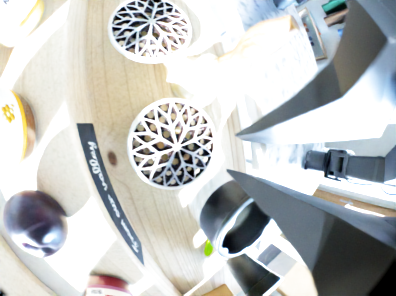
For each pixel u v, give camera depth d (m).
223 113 0.221
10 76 0.054
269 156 0.216
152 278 0.113
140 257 0.123
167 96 0.186
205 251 0.205
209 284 0.234
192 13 0.197
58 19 0.070
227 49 1.174
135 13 0.130
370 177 0.092
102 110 0.154
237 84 1.215
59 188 0.079
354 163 0.142
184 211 0.199
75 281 0.067
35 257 0.069
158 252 0.181
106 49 0.151
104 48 0.150
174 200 0.192
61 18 0.072
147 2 0.134
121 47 0.129
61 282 0.079
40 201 0.051
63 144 0.083
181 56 0.192
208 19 0.210
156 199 0.182
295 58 0.267
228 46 1.179
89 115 0.135
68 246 0.075
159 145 0.179
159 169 0.184
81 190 0.088
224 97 0.222
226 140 0.224
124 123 0.165
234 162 0.233
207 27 0.209
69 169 0.084
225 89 0.222
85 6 0.118
